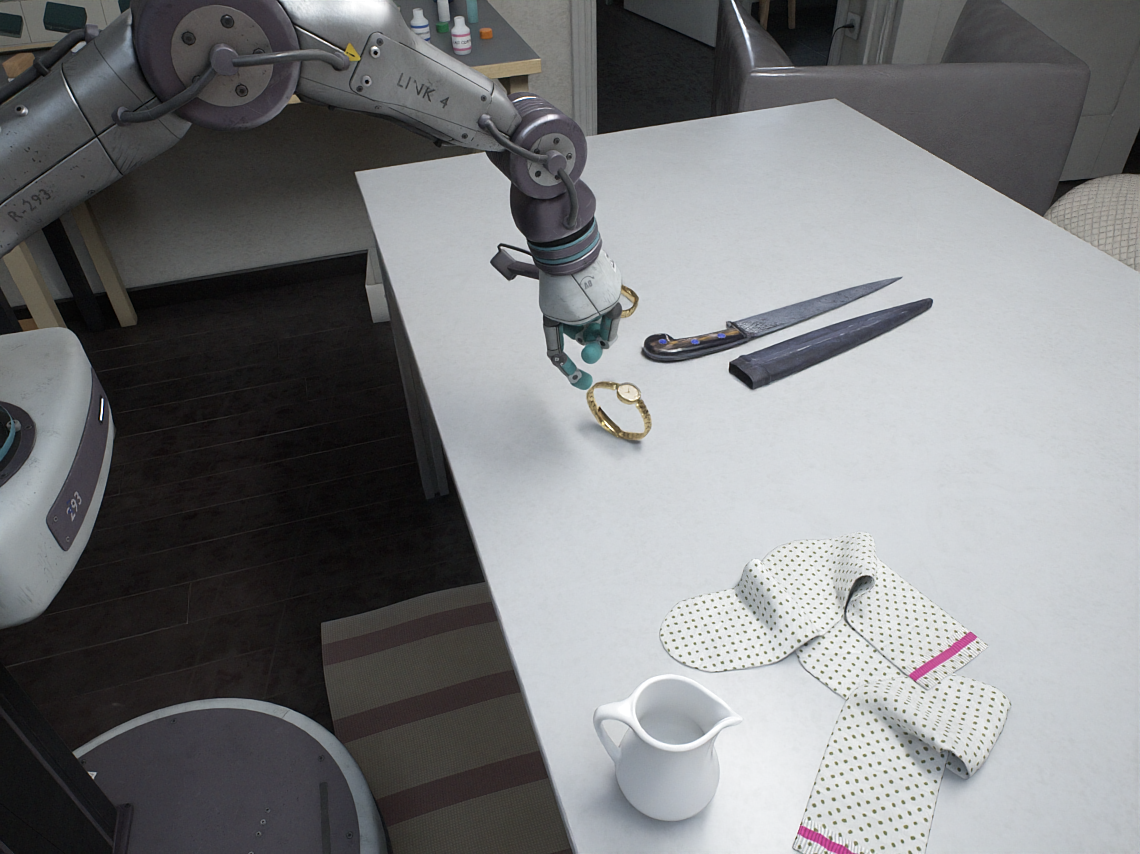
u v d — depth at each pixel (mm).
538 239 660
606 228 1193
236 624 1571
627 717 508
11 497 549
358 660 1497
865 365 921
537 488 788
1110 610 661
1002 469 788
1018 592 677
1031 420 841
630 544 730
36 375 655
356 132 2341
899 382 896
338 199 2441
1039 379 892
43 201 493
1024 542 718
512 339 982
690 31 4400
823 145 1401
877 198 1240
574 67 2393
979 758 555
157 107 478
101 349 2306
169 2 451
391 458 1920
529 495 781
